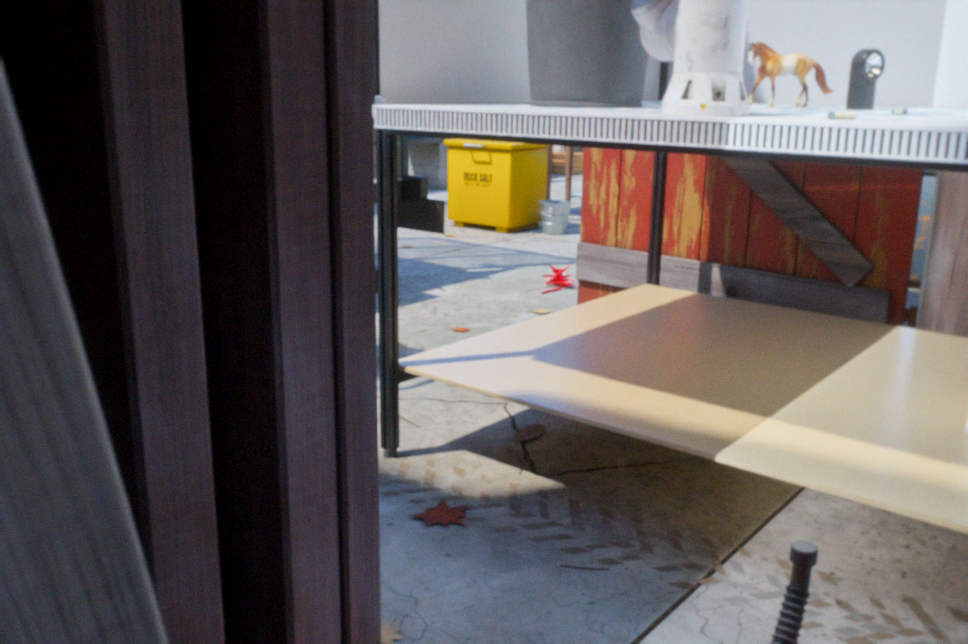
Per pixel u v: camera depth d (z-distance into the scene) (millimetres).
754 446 1709
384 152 2018
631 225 3353
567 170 6966
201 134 587
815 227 2856
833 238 2823
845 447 1711
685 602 1610
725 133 1463
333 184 593
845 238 2806
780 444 1721
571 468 2164
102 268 497
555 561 1742
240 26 543
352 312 622
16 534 233
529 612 1573
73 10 465
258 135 552
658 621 1557
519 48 2376
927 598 1634
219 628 579
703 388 2033
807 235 2879
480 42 2256
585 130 1629
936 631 1534
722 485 2084
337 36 571
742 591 1648
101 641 258
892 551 1798
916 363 2241
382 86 2032
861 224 2778
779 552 1788
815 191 2858
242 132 561
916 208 2662
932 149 1274
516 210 5501
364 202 613
